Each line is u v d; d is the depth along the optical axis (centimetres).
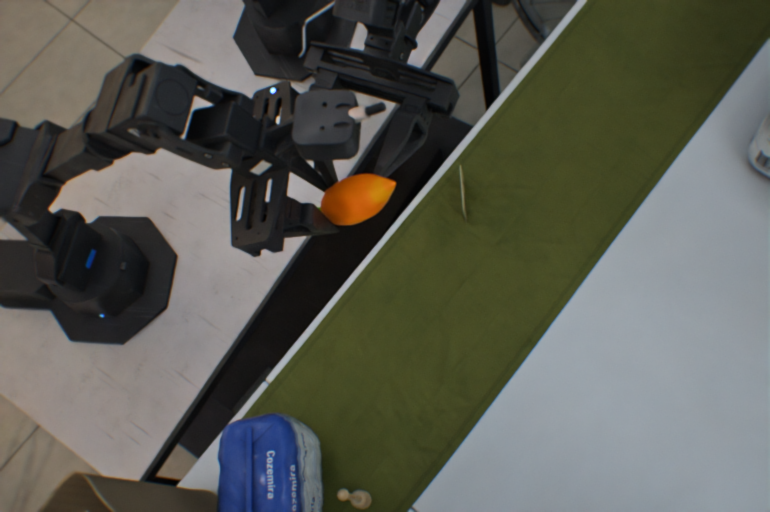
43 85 239.0
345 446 94.9
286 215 63.6
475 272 99.3
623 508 86.6
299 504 81.8
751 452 86.0
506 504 89.1
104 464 109.2
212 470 97.3
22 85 240.6
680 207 97.1
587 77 105.7
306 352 100.1
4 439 200.6
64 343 117.0
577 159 101.8
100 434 110.8
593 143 102.1
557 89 106.0
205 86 58.5
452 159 105.6
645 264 95.5
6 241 118.9
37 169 73.3
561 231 99.0
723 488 85.3
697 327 91.7
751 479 85.1
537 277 97.5
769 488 84.4
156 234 119.4
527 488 89.3
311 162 119.4
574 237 98.3
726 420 87.6
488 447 91.7
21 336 118.9
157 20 238.9
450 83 70.1
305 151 57.5
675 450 87.6
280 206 63.2
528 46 209.9
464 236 101.3
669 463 87.2
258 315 114.6
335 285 162.1
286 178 61.8
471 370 95.1
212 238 118.2
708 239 95.0
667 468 87.1
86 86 235.5
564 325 94.9
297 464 82.7
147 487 78.8
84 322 116.6
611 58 106.0
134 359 113.8
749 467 85.5
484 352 95.6
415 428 94.1
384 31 69.8
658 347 91.8
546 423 91.3
